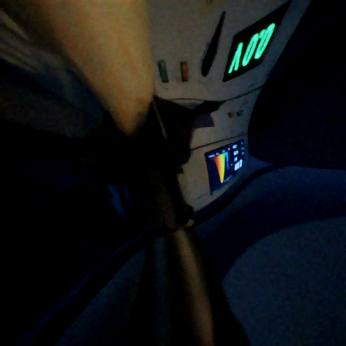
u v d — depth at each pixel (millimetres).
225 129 242
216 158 250
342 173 2014
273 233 935
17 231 457
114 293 1158
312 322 698
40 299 577
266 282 751
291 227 985
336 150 356
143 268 67
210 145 235
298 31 1235
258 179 2091
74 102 244
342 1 1275
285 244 886
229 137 255
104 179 51
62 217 481
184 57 161
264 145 430
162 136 199
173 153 60
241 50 198
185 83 171
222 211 1707
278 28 216
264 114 402
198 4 158
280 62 1548
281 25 216
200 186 255
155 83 152
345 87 310
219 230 1258
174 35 152
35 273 534
